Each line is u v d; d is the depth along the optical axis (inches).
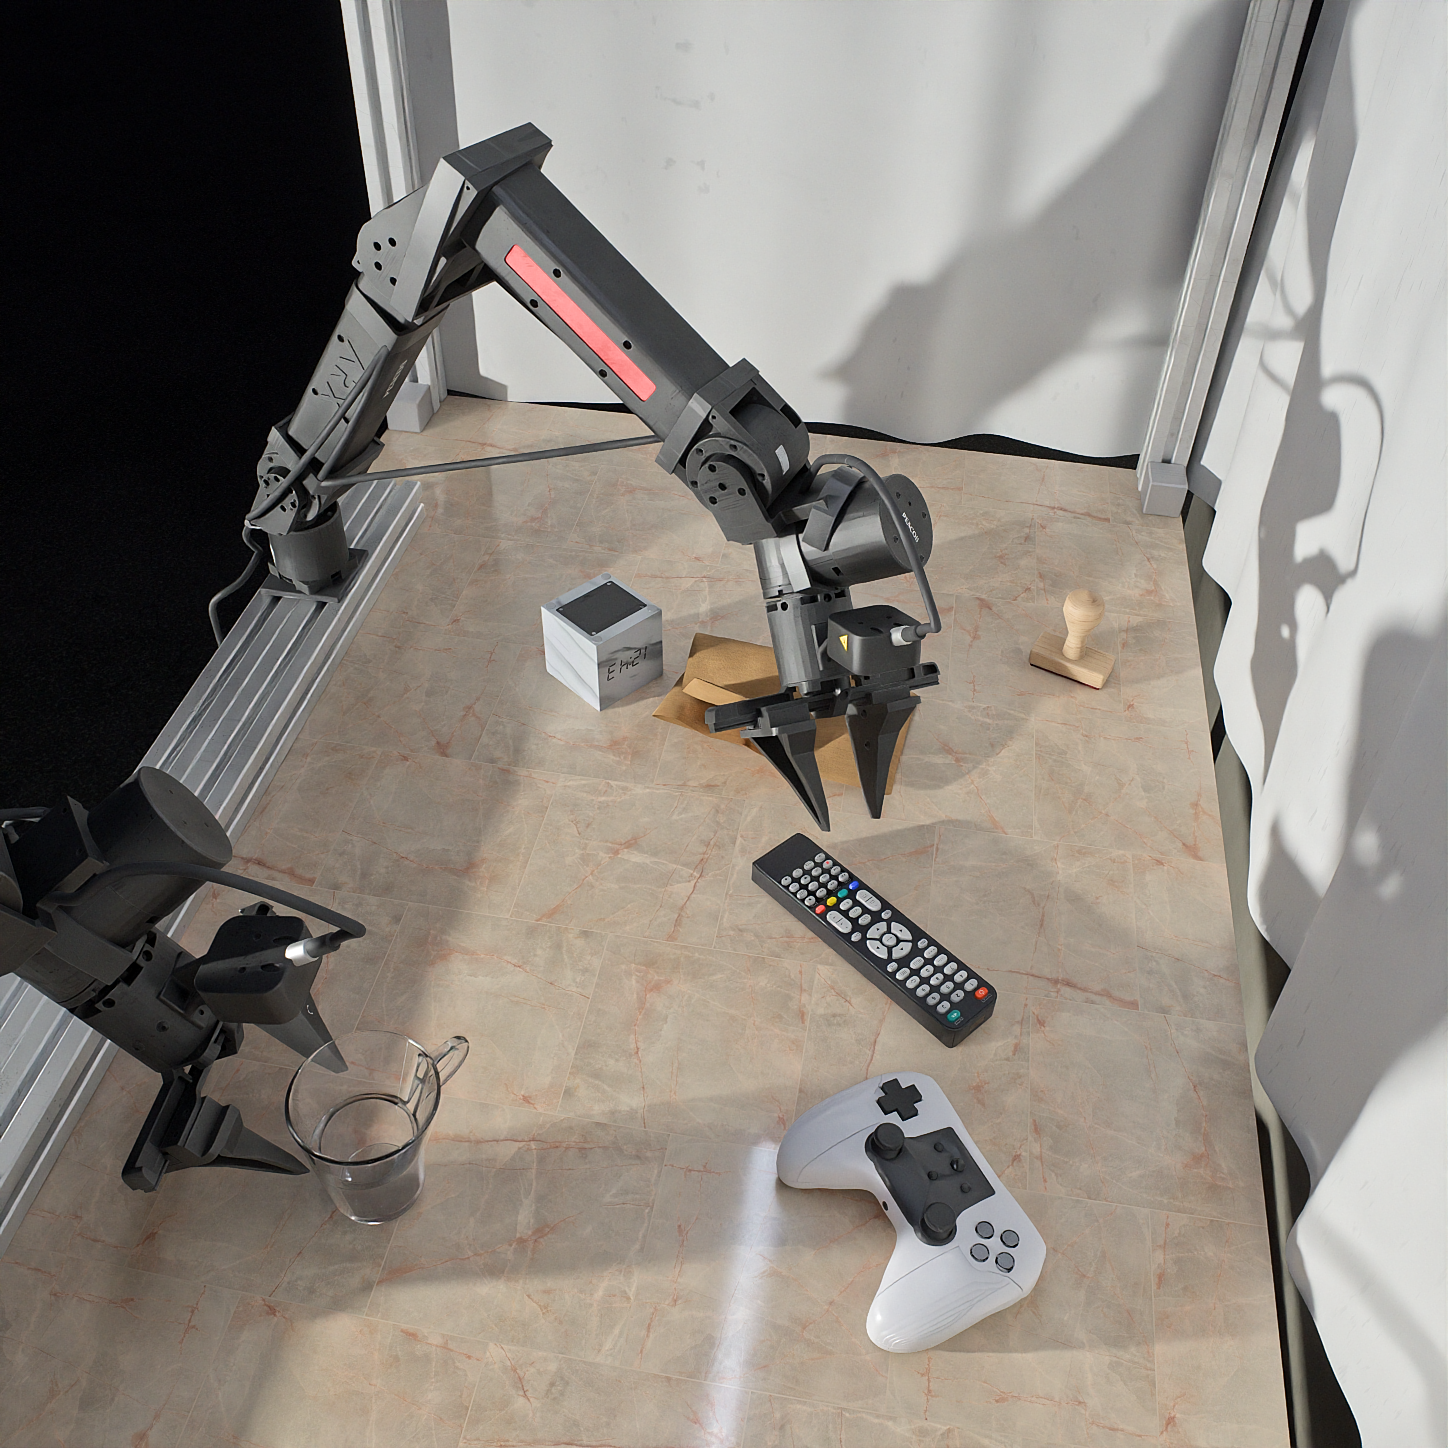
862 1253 30.51
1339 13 41.66
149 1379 28.04
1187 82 45.17
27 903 24.45
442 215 32.15
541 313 33.62
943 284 51.08
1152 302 50.64
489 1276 29.93
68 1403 27.61
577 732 42.74
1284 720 38.80
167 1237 30.36
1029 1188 31.74
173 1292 29.44
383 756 41.79
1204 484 52.75
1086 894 38.33
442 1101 33.13
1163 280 50.08
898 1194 29.61
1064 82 46.55
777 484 33.87
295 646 43.47
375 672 44.62
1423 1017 25.70
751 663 43.34
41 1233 30.31
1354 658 32.53
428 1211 31.02
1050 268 50.97
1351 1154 27.80
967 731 43.12
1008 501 52.65
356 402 38.45
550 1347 28.81
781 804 40.65
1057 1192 31.67
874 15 45.67
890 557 33.19
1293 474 39.12
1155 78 45.39
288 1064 33.77
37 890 24.51
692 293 54.18
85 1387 27.86
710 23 47.13
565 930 37.05
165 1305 29.22
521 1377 28.33
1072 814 40.58
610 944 36.74
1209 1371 28.63
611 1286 29.83
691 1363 28.63
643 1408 27.93
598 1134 32.57
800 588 34.69
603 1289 29.78
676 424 33.66
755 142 49.19
